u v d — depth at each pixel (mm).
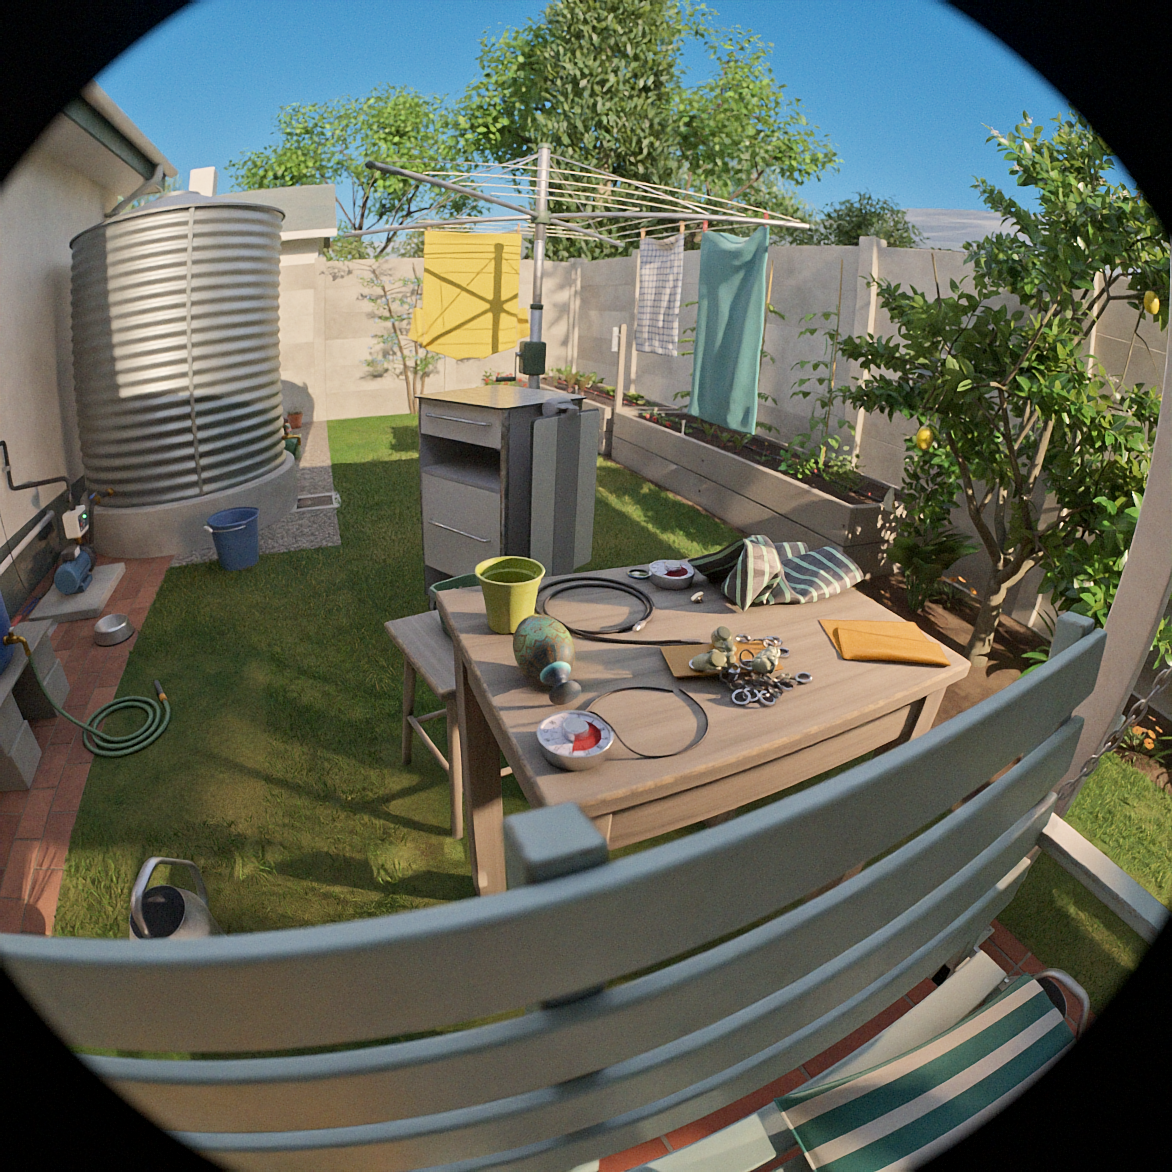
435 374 6816
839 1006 421
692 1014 297
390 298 6233
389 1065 223
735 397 2477
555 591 965
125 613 2242
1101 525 1178
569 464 1997
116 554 2783
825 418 3410
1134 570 669
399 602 2515
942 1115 316
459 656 949
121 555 2784
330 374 6328
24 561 2257
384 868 1272
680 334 5182
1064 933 937
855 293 3282
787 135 10281
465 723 990
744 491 3465
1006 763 390
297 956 190
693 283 4862
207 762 1509
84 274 2197
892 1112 340
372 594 2569
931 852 366
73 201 2354
